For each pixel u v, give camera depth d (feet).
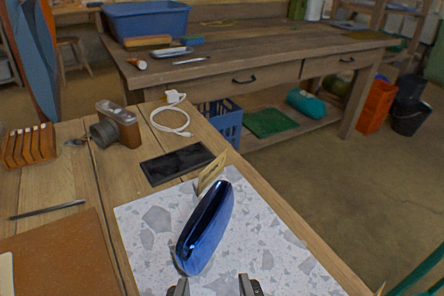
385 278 3.410
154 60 2.929
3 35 7.193
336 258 1.213
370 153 5.888
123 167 1.715
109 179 1.618
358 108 5.717
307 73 4.103
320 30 4.674
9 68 8.012
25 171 1.637
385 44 4.497
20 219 1.320
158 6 4.124
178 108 2.360
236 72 3.357
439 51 9.304
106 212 1.406
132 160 1.777
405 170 5.402
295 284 1.106
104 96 7.875
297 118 5.975
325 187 4.954
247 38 3.884
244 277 0.542
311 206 4.557
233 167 1.746
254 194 1.551
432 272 3.403
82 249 1.158
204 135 2.054
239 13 5.107
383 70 10.949
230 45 3.529
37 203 1.423
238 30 4.317
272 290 1.085
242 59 3.051
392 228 4.142
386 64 11.737
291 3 5.310
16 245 1.136
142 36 3.211
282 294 1.069
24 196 1.459
